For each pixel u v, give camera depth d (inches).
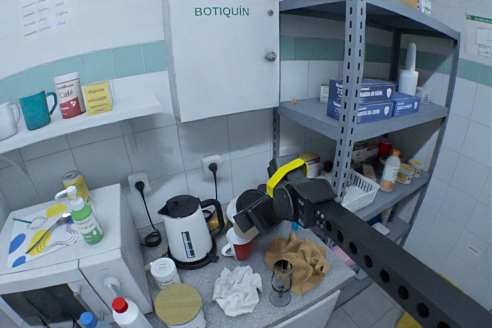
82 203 17.82
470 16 29.43
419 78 45.55
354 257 9.66
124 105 23.80
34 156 24.97
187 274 28.87
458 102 38.50
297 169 17.31
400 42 46.39
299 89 41.24
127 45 26.13
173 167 36.23
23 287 14.29
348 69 23.50
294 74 39.49
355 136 27.30
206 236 30.17
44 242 18.52
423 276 6.56
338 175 29.18
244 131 39.60
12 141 16.27
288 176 17.02
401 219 57.97
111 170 31.60
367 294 58.74
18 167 23.02
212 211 40.88
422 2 27.26
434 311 5.30
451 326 4.53
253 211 20.01
